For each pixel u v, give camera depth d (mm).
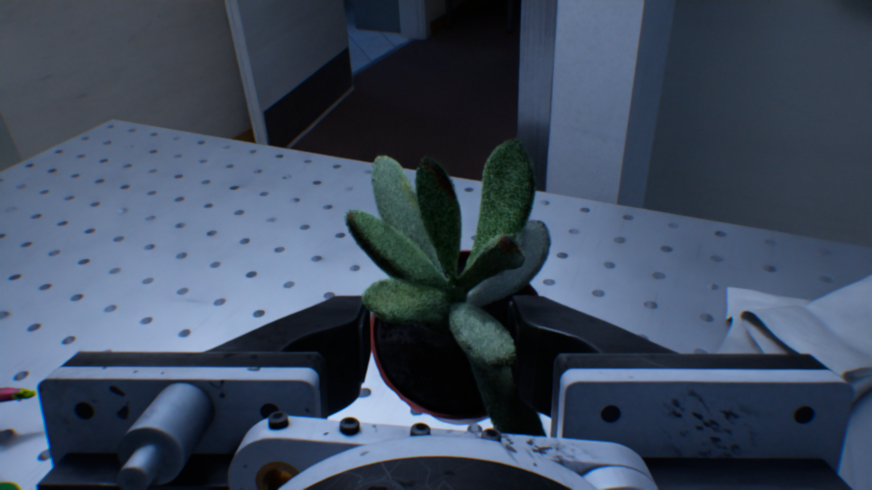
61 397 97
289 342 136
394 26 4125
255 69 2369
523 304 162
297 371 98
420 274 157
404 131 2797
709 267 662
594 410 96
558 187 929
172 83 2313
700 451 97
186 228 787
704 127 1081
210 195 856
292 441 78
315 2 2753
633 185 1021
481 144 2641
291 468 79
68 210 843
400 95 3172
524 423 166
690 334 580
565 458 79
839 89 961
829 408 95
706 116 1071
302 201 828
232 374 97
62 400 98
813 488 90
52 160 981
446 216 160
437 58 3637
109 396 97
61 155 995
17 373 586
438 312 183
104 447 100
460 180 853
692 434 97
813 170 1038
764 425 96
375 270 690
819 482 92
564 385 96
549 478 69
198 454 99
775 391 94
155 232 783
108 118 2109
